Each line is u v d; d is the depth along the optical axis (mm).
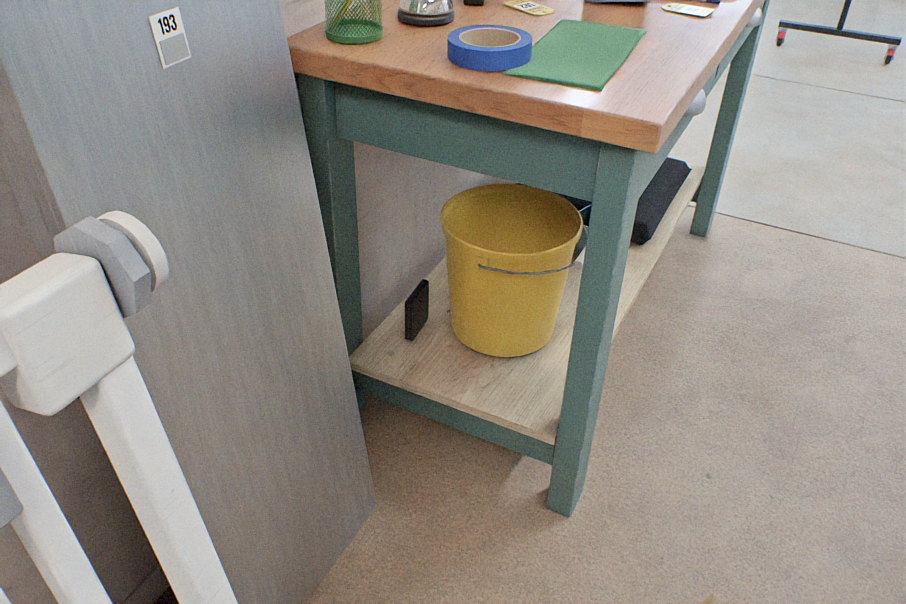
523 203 1494
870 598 1264
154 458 392
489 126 1068
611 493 1421
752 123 2772
